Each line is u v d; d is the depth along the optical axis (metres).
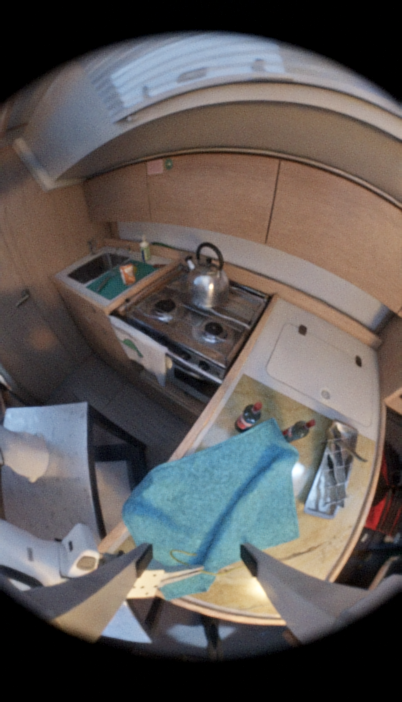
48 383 1.279
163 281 0.906
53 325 1.150
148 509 0.295
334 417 0.448
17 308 0.815
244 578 0.177
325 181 0.315
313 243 0.492
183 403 1.037
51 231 0.793
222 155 0.412
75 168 0.476
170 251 0.971
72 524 0.264
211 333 0.679
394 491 0.207
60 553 0.071
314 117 0.102
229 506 0.314
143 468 0.966
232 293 0.887
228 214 0.590
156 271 0.887
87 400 1.363
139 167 0.568
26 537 0.056
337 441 0.340
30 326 0.965
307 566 0.168
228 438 0.427
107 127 0.225
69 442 0.430
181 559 0.220
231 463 0.383
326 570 0.136
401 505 0.178
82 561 0.072
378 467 0.300
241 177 0.453
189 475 0.362
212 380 0.558
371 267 0.402
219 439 0.425
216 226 0.654
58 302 1.120
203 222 0.669
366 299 0.602
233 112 0.174
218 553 0.219
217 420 0.457
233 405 0.484
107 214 0.892
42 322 1.053
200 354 0.630
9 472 0.296
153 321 0.749
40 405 1.198
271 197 0.459
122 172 0.617
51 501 0.292
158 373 0.727
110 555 0.121
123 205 0.788
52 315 1.115
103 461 0.951
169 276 0.928
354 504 0.260
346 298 0.672
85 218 0.962
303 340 0.641
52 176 0.498
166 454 1.151
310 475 0.348
